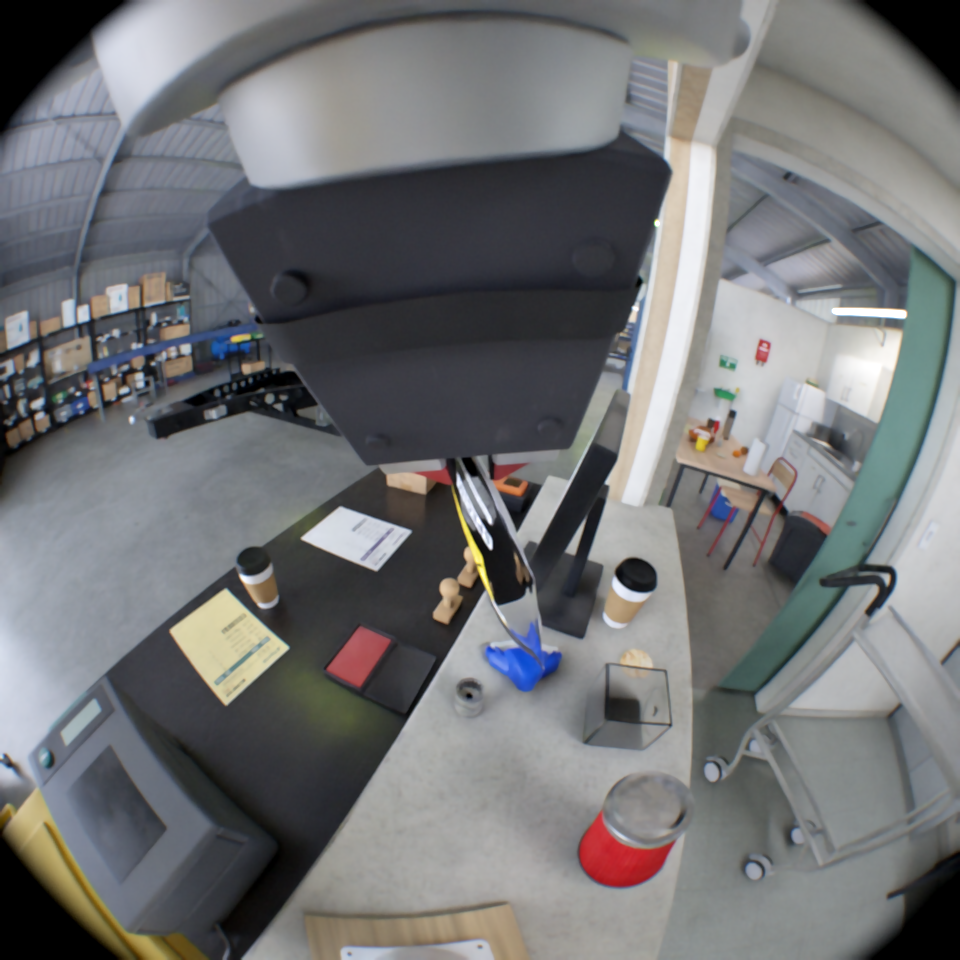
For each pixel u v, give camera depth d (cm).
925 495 54.7
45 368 234.0
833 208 155.8
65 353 277.1
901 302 158.1
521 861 20.0
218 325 629.5
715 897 42.7
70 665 66.8
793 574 207.5
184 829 10.1
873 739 76.9
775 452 337.2
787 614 104.6
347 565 65.2
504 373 6.9
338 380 6.5
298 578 59.6
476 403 7.9
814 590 96.3
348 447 325.3
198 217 378.8
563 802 26.1
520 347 6.2
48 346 238.9
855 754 75.0
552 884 17.6
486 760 30.3
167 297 444.0
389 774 27.2
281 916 9.3
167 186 243.1
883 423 65.1
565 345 6.3
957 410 39.4
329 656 46.6
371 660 46.3
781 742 79.6
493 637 46.2
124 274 356.8
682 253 55.8
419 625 55.4
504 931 12.5
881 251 145.4
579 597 52.9
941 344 41.8
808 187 157.8
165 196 264.6
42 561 100.8
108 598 112.4
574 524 32.0
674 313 62.2
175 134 152.9
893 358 171.1
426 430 8.7
